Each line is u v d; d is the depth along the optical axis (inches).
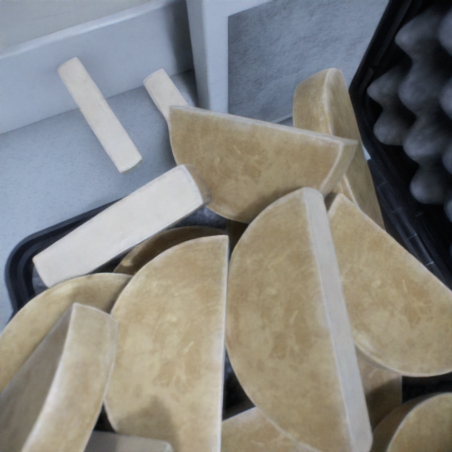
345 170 9.51
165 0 16.57
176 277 9.13
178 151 11.52
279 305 8.43
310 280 8.09
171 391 8.18
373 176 12.50
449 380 11.43
